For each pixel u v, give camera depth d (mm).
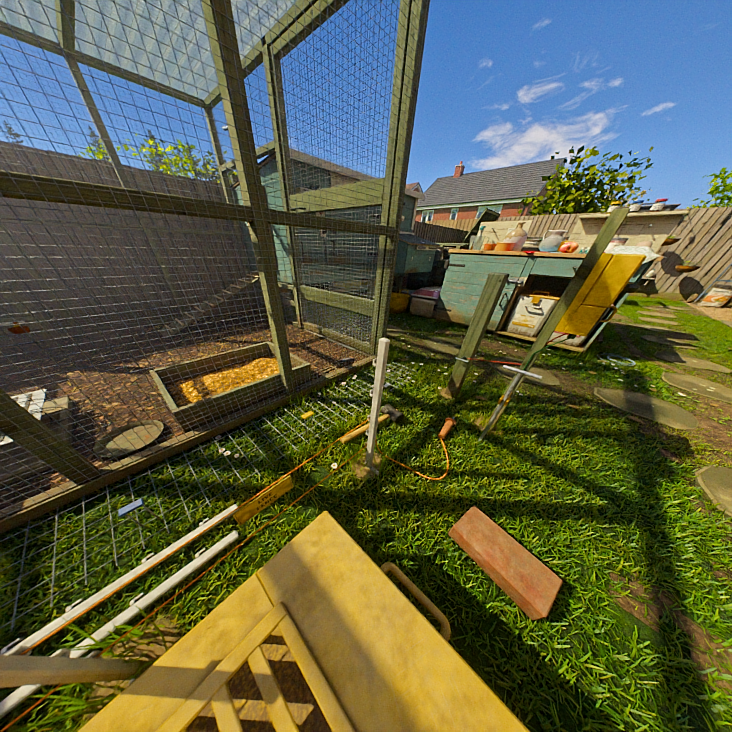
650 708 408
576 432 1027
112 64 1385
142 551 586
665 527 674
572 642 474
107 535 606
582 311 599
